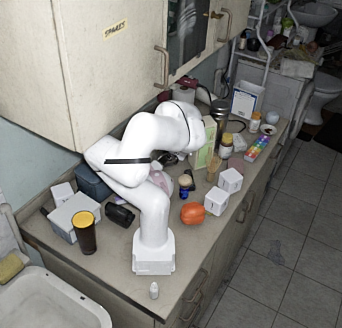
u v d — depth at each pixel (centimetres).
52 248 108.8
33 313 116.4
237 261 209.9
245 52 226.0
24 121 75.1
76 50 58.1
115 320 116.6
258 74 228.5
